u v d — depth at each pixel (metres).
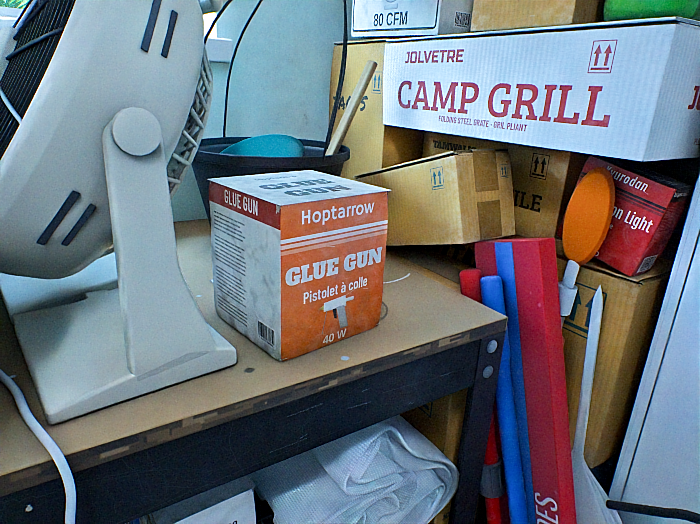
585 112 0.564
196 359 0.447
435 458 0.688
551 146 0.607
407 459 0.689
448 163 0.683
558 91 0.588
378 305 0.558
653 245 0.605
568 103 0.580
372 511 0.654
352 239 0.501
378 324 0.571
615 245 0.630
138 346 0.408
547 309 0.623
